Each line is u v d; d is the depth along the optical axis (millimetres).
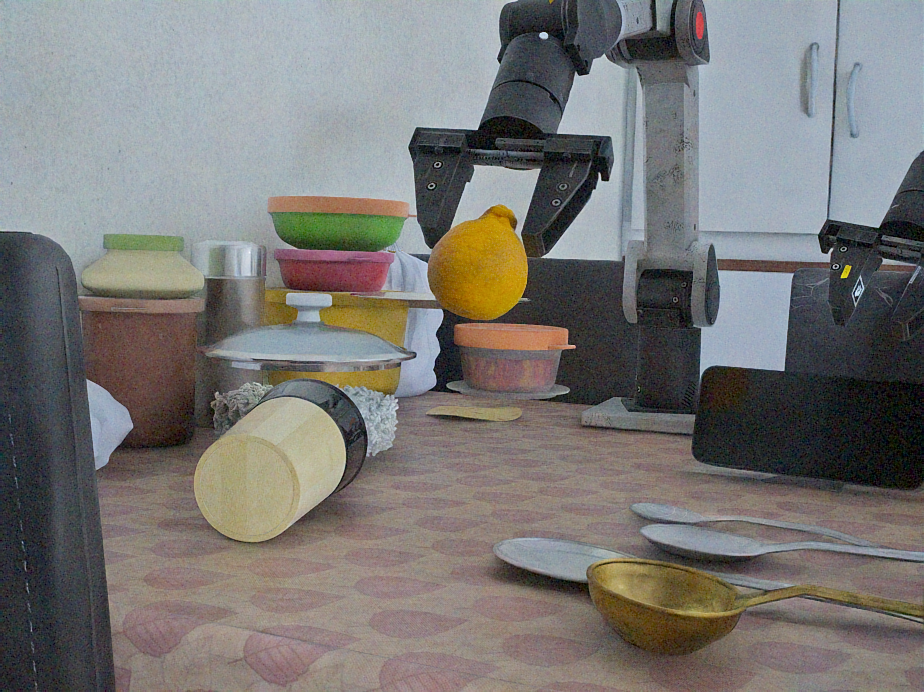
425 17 1732
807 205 2606
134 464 876
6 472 446
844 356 1323
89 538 463
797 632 523
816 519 765
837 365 1326
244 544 648
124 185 1128
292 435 664
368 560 625
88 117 1074
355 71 1544
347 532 686
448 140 807
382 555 637
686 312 1168
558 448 1023
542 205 760
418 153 815
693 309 1159
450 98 1836
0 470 447
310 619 519
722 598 512
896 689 453
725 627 472
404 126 1691
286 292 1177
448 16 1809
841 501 826
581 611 545
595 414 1159
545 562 621
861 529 739
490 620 527
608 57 1109
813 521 759
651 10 1023
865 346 1314
